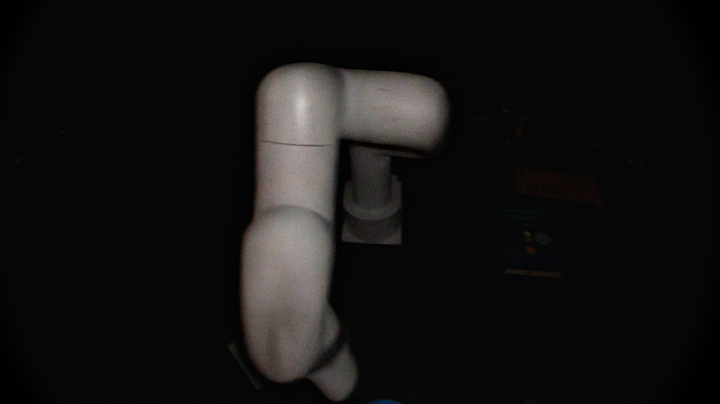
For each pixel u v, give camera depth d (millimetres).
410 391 500
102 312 797
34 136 602
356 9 1373
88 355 484
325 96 286
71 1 834
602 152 883
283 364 294
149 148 804
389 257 683
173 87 802
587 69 2947
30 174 595
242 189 1130
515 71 2950
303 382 520
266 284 271
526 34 3653
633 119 2315
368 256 688
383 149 558
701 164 1913
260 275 271
